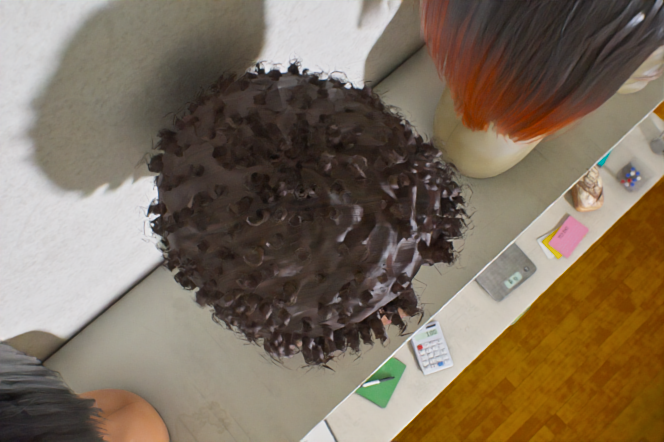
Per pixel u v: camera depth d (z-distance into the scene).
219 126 0.423
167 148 0.456
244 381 0.737
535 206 0.792
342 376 0.738
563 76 0.507
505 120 0.596
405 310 0.432
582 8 0.444
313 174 0.381
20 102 0.401
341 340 0.440
